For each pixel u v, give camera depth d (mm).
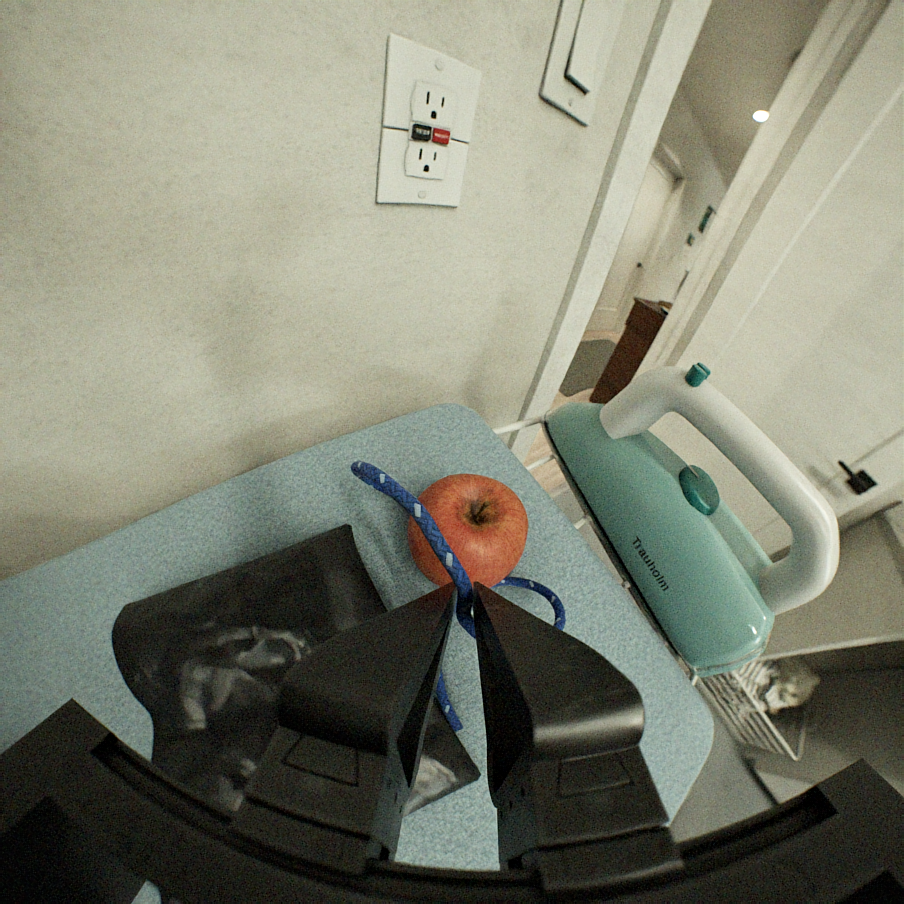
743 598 116
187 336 136
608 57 88
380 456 214
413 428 236
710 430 135
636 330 1190
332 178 118
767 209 360
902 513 304
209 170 74
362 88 78
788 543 603
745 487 751
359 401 288
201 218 91
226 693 86
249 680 95
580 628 153
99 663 72
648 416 175
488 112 115
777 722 517
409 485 202
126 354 109
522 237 229
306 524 171
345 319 212
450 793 82
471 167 151
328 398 262
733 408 123
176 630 88
